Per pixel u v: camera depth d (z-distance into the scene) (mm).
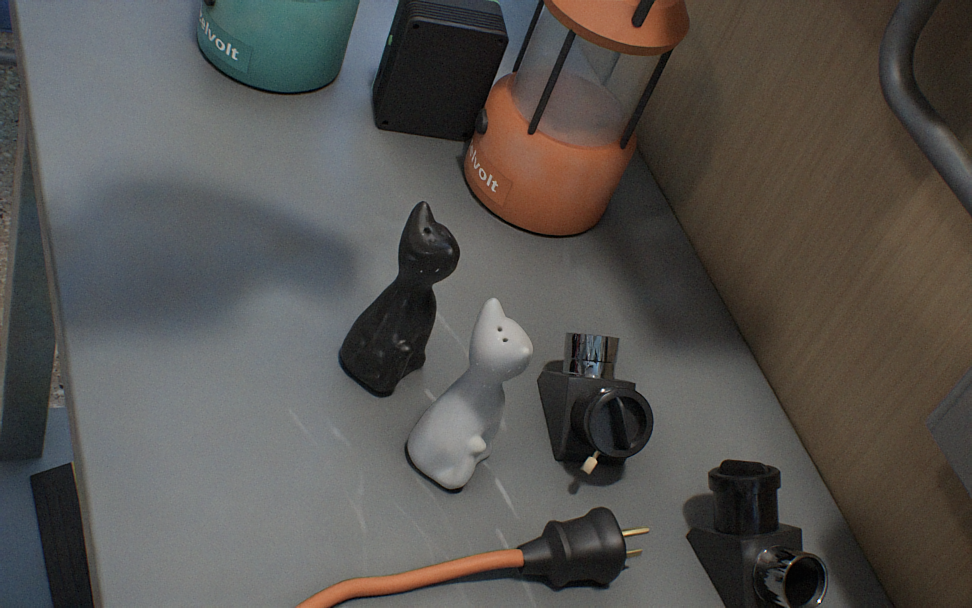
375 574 676
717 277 919
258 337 763
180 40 931
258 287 790
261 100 912
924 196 739
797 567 726
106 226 788
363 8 1026
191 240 800
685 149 951
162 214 808
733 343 883
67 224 780
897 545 764
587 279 884
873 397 780
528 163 861
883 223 769
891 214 763
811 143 825
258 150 875
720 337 883
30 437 1254
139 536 651
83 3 928
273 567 662
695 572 739
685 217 953
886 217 766
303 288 800
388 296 734
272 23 879
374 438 737
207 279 782
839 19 799
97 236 780
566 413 759
